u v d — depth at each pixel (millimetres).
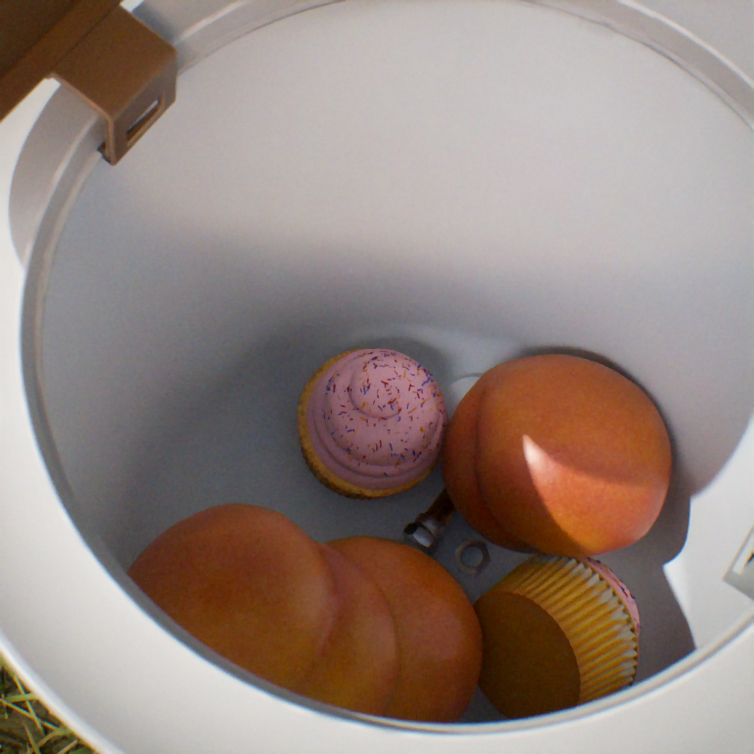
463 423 522
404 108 442
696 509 514
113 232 411
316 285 538
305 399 542
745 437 452
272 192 466
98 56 315
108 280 424
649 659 532
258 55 398
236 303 517
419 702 451
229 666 267
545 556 506
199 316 502
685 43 338
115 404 472
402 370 529
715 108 383
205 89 398
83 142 320
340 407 524
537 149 451
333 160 463
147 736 250
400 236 517
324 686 389
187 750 250
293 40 399
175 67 326
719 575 484
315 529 565
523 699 488
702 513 507
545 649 477
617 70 399
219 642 375
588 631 475
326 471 532
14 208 309
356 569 422
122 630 263
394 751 252
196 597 382
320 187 475
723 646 264
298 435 585
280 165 454
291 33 396
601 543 490
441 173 477
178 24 335
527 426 487
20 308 297
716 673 260
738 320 433
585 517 481
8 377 288
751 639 263
